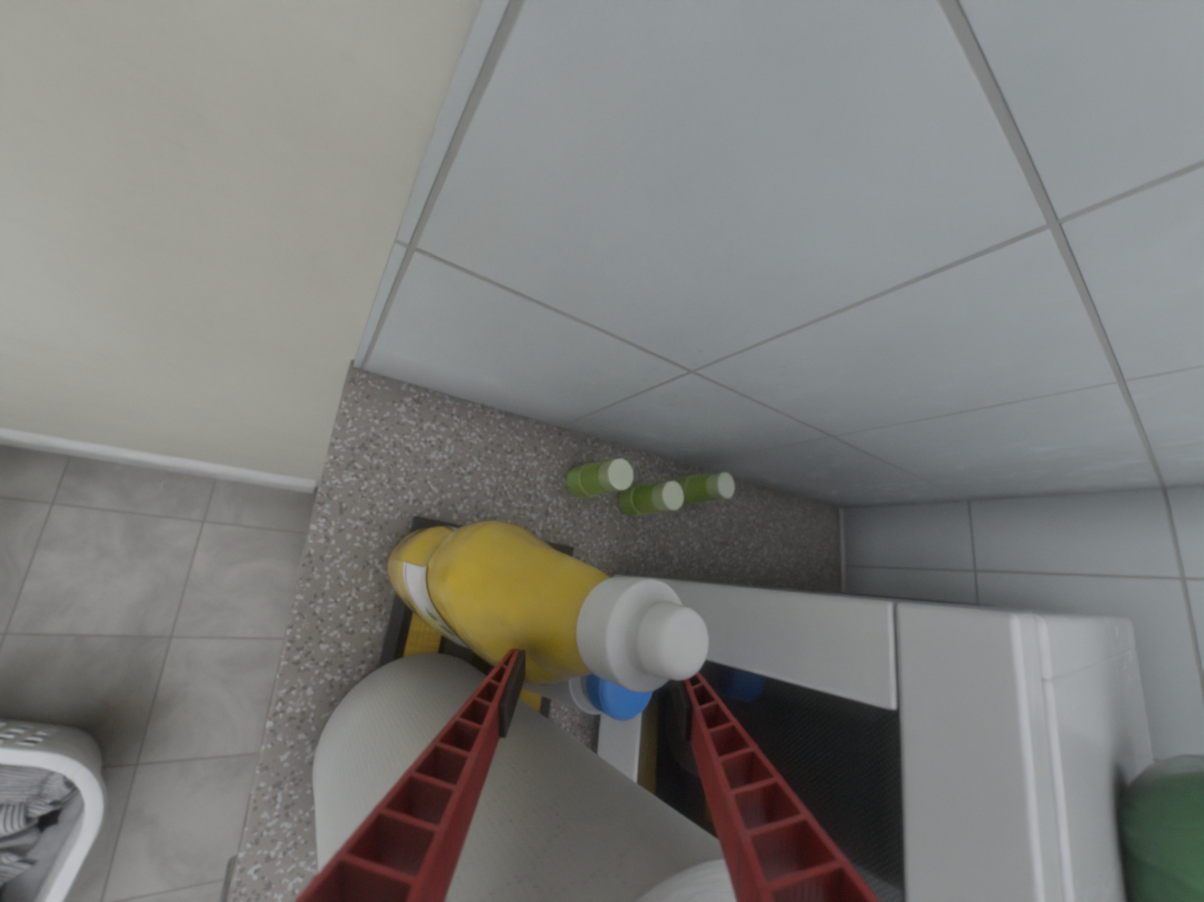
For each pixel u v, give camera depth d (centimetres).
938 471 38.7
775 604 23.4
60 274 21.3
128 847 75.1
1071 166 10.6
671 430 34.8
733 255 15.3
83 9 9.8
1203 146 9.7
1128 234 12.4
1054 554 42.1
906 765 17.0
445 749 9.7
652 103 10.4
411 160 13.5
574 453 37.2
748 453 38.9
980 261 14.2
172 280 21.2
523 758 14.5
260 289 21.4
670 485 35.1
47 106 12.3
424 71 10.8
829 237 14.0
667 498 34.7
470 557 16.8
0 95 12.0
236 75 11.2
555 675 16.2
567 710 33.3
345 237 17.2
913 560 52.4
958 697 16.2
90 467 80.0
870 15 8.2
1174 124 9.3
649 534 40.5
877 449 34.4
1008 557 45.0
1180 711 33.6
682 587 29.2
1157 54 8.1
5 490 73.2
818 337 19.8
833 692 20.0
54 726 71.3
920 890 15.7
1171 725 33.8
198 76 11.2
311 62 10.7
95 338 28.9
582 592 13.8
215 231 17.4
